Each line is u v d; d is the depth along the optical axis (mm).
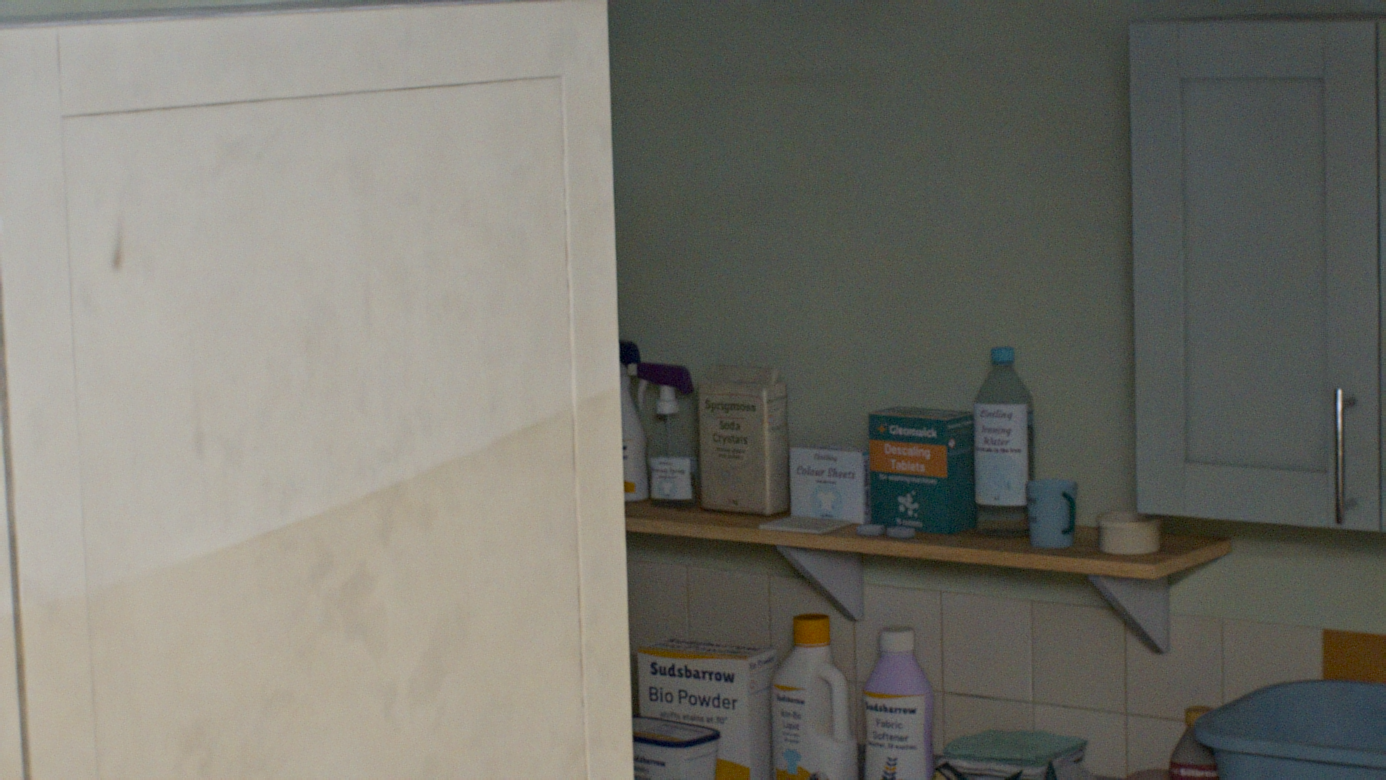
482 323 2371
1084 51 4748
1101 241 4769
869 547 4781
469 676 2379
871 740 4948
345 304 2255
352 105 2251
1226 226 4327
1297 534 4647
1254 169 4295
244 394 2181
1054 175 4800
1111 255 4762
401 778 2325
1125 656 4827
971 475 4832
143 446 2110
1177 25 4324
